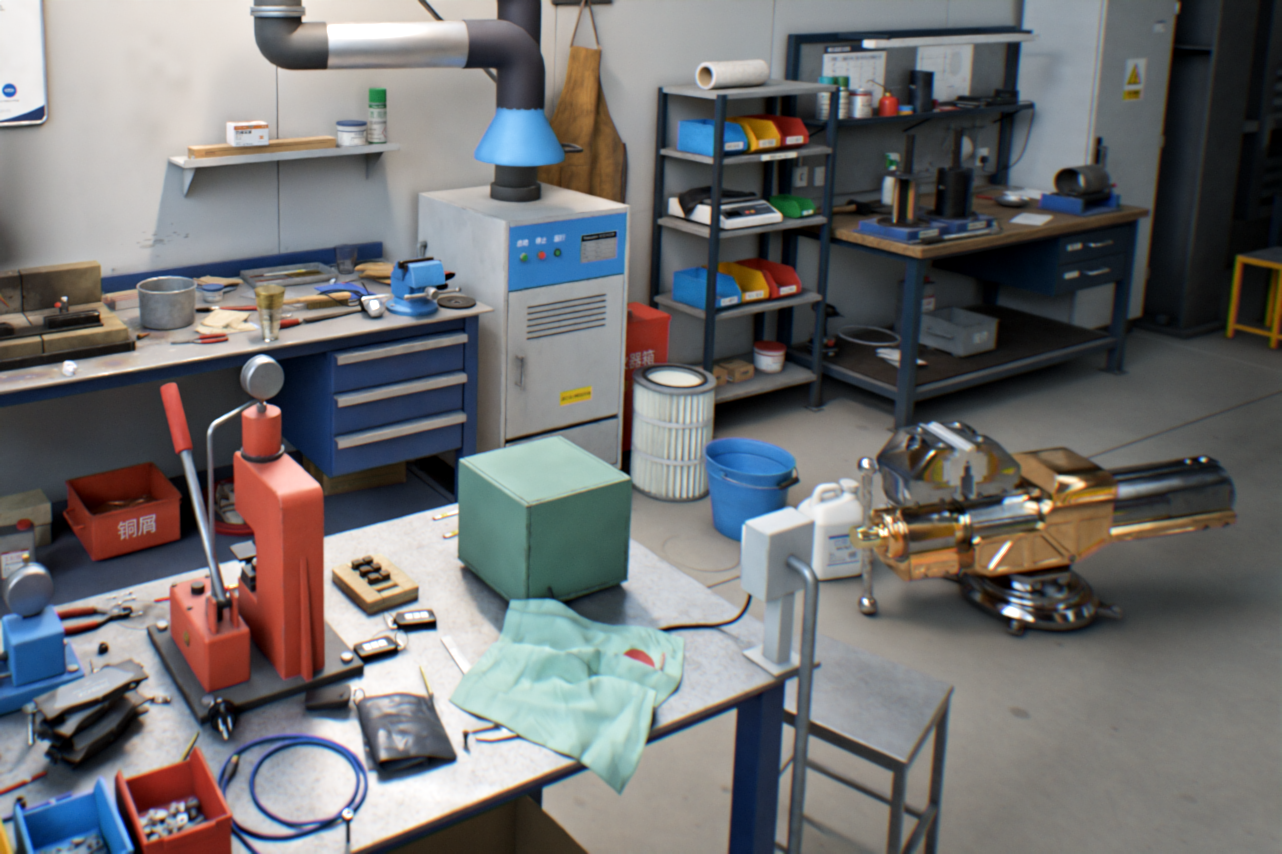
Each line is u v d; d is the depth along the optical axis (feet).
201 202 12.543
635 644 5.648
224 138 12.566
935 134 18.161
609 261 12.867
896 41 16.075
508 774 4.789
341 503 11.979
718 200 14.589
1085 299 18.509
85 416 12.258
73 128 11.762
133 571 10.614
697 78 15.024
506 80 11.912
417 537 6.818
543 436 12.772
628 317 14.308
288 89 12.848
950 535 10.615
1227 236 19.547
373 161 13.281
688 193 15.420
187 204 12.469
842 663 7.712
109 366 9.817
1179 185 19.675
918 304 14.942
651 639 5.726
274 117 12.815
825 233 15.661
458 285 13.031
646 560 6.543
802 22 16.571
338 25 11.549
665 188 15.760
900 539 10.606
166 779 4.642
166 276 12.332
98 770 4.819
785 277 15.840
